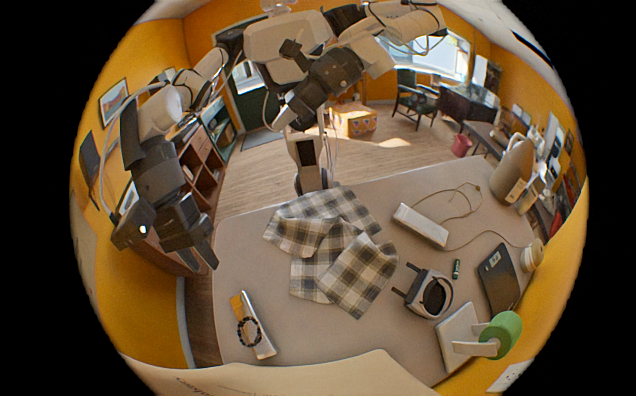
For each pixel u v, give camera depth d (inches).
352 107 85.69
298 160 27.85
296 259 13.64
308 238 14.35
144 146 3.83
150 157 4.10
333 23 11.94
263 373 5.68
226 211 61.75
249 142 95.79
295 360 8.08
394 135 85.26
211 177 62.38
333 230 14.84
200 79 9.47
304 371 6.36
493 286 8.10
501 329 2.44
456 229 13.51
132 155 2.84
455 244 12.57
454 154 72.60
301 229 14.70
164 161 4.96
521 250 9.10
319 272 12.78
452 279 10.59
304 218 16.24
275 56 13.54
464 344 4.86
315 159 29.28
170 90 4.10
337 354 8.38
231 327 9.57
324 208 16.78
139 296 14.80
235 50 12.64
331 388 3.71
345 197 17.42
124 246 2.34
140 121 3.15
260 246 14.72
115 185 14.66
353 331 9.53
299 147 27.30
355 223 15.38
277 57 13.70
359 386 3.52
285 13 9.85
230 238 15.43
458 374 3.65
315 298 11.42
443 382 3.91
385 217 15.53
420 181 17.98
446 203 15.62
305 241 14.35
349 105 88.12
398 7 6.66
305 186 30.58
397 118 99.64
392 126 92.18
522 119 59.84
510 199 12.36
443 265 11.62
